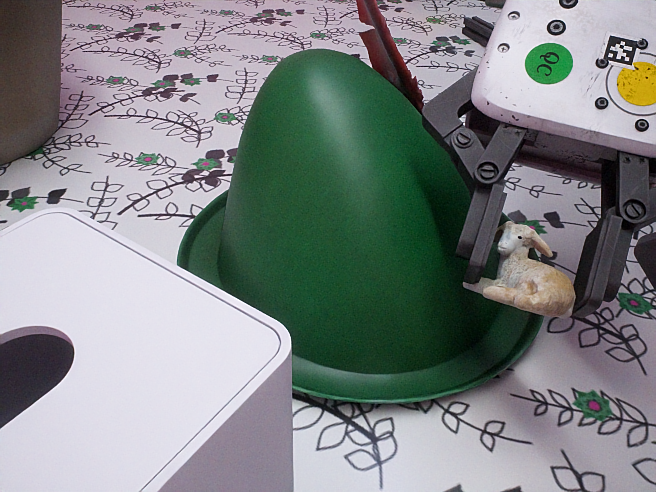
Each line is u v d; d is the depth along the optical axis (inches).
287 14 31.52
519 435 11.95
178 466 6.40
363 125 12.51
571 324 14.41
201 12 31.34
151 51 26.96
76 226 9.61
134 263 8.95
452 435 11.90
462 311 13.13
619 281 9.78
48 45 18.20
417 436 11.86
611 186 10.91
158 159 19.73
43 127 19.60
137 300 8.34
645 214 9.82
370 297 12.39
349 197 12.27
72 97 23.09
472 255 9.93
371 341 12.55
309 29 29.85
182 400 7.06
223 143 20.69
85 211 17.35
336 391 12.38
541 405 12.53
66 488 6.17
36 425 6.74
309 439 11.73
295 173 12.49
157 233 16.65
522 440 11.86
